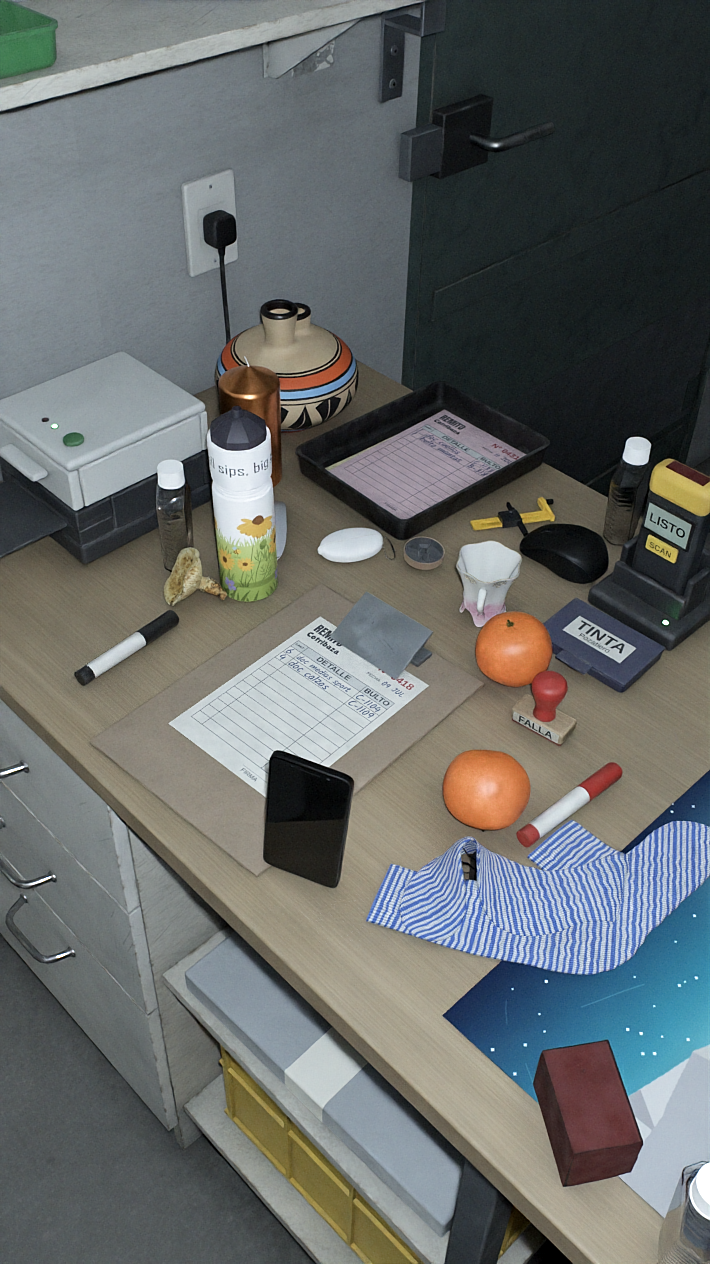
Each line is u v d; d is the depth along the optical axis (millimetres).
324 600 1256
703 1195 689
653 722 1142
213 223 1404
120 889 1200
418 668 1184
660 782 1086
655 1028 903
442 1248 1124
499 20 1617
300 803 929
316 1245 1426
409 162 1600
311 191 1528
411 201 1672
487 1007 913
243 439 1123
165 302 1452
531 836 1018
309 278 1607
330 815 925
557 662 1200
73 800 1175
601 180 1983
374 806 1058
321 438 1432
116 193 1323
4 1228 1546
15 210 1246
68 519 1258
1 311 1296
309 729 1119
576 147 1887
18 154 1216
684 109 2050
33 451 1239
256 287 1546
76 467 1204
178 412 1271
